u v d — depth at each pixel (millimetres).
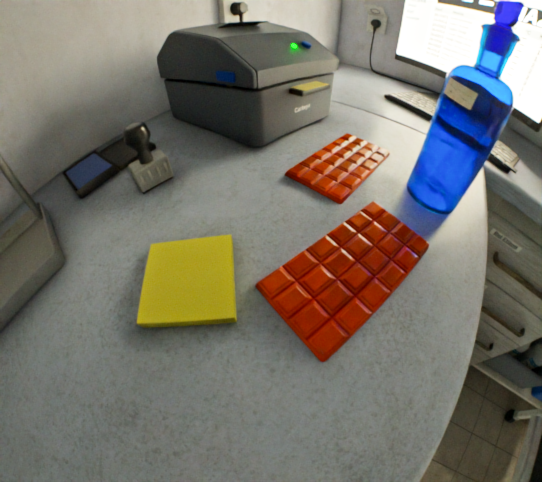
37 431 95
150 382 134
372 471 95
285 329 158
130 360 143
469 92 124
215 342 153
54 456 87
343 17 663
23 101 202
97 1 191
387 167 279
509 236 358
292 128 320
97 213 241
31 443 87
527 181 291
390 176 267
